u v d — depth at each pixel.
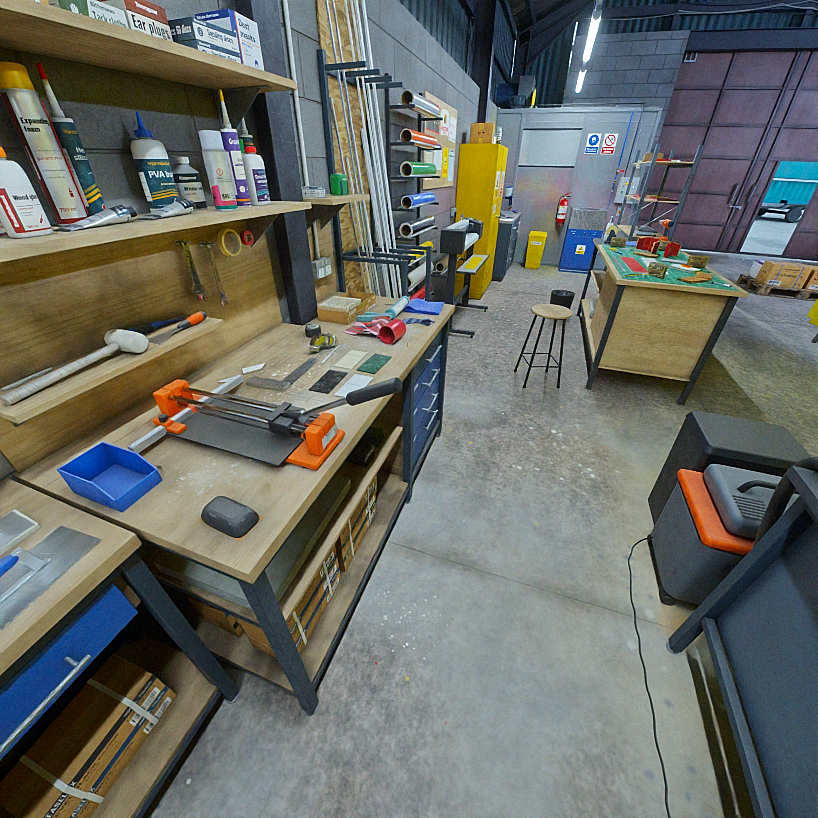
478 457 2.249
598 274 3.963
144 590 0.783
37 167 0.736
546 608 1.470
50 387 0.795
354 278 2.311
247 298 1.470
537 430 2.485
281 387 1.178
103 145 0.898
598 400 2.813
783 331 4.119
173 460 0.901
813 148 6.831
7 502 0.778
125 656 1.164
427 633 1.389
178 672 1.131
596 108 5.420
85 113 0.847
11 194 0.635
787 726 0.815
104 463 0.857
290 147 1.382
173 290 1.155
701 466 1.488
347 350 1.453
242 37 1.039
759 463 1.390
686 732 1.125
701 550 1.264
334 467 0.911
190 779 1.030
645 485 2.052
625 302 2.569
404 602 1.490
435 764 1.070
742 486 1.262
